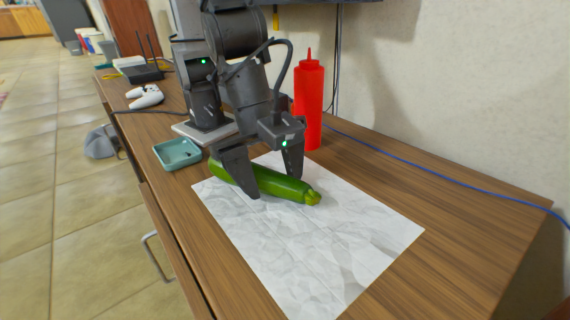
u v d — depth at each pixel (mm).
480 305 243
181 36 467
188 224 348
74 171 1407
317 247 307
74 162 1489
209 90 530
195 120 580
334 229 329
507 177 442
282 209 364
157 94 749
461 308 242
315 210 359
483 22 390
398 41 504
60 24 5431
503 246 297
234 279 277
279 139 273
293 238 320
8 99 2605
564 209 396
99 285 826
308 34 690
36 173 1407
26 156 1575
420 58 483
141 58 1197
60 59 4502
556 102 359
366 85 602
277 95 257
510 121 409
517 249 293
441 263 282
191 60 505
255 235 326
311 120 458
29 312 762
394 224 332
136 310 754
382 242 309
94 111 2197
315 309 246
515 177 432
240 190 404
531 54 361
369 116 629
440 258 287
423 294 254
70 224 1064
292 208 365
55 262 908
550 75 354
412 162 450
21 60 4592
